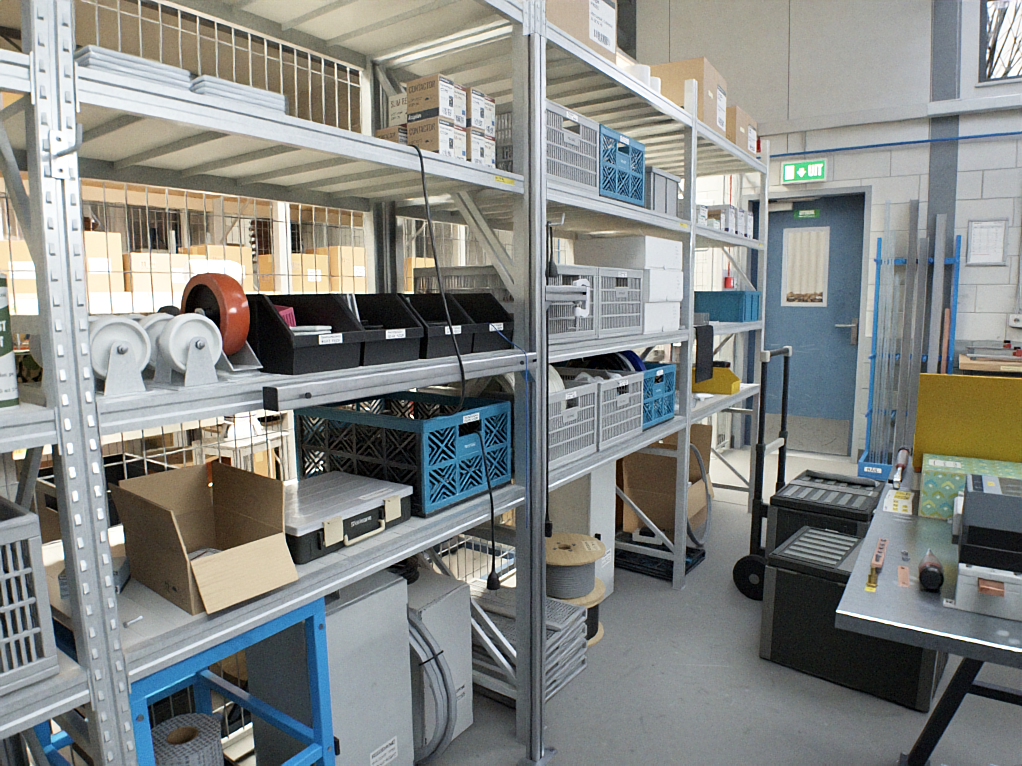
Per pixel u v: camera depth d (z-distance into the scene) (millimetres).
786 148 5113
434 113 1461
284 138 1091
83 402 859
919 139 4581
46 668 855
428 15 1676
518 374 1765
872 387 4904
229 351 1179
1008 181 4302
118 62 898
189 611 1056
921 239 4619
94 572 888
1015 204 4295
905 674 2008
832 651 2159
